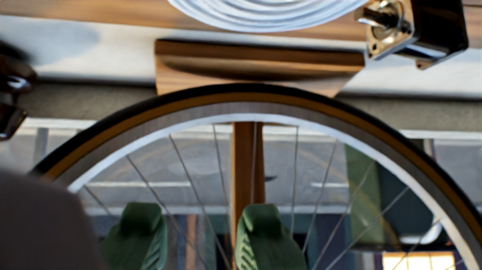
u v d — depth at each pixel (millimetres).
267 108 516
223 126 609
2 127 463
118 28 439
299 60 487
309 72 512
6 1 387
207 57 467
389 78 590
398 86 622
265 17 316
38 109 565
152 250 157
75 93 580
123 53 496
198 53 466
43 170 445
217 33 451
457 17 379
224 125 607
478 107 692
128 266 143
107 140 471
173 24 429
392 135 530
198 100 498
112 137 473
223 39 465
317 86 559
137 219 161
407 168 528
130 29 441
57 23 428
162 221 169
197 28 438
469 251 513
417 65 421
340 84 554
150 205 167
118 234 161
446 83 614
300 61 486
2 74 461
